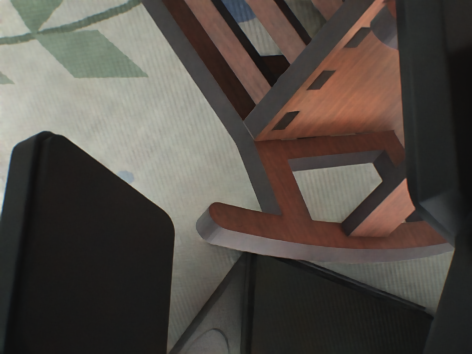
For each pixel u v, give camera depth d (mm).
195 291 341
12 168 189
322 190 315
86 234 188
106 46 289
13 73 295
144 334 192
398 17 155
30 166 186
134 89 297
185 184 316
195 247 330
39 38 288
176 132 305
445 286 132
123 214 198
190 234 327
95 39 288
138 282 195
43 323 174
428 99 143
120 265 193
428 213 140
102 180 196
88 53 290
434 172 137
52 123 305
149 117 302
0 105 302
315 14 280
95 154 311
